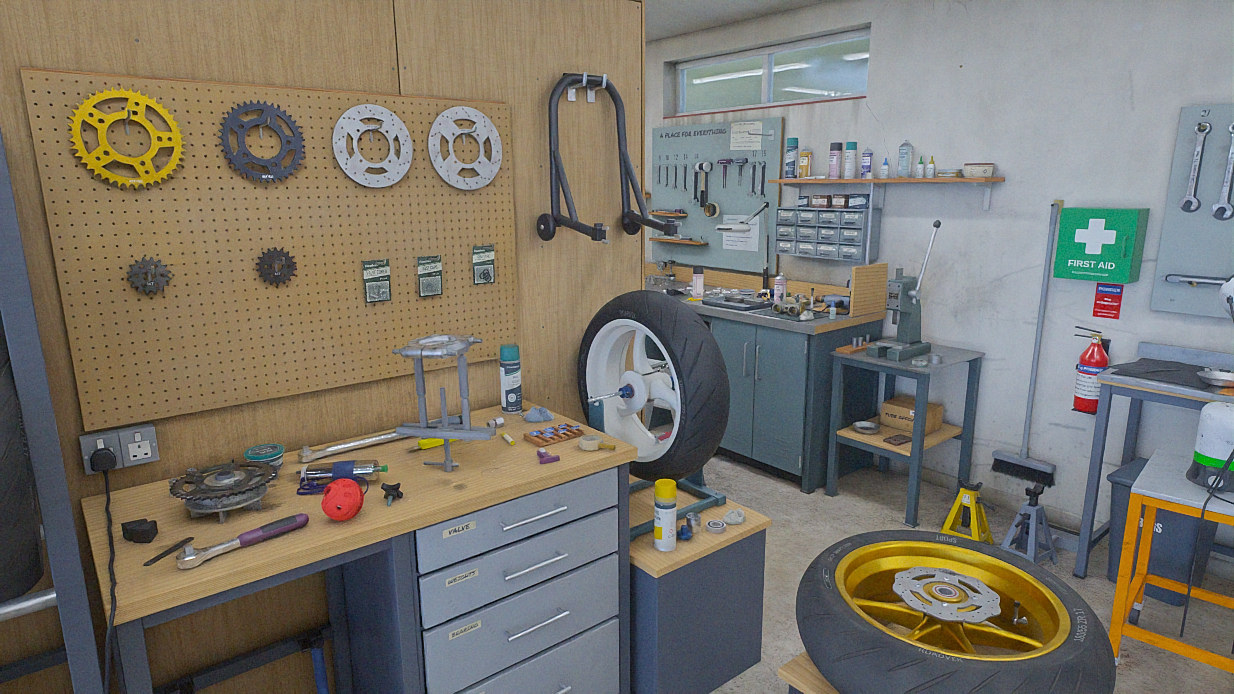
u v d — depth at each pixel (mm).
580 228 2254
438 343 1814
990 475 3660
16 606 1234
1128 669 2431
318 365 2009
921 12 3600
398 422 2205
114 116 1623
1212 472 2192
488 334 2331
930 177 3572
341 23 1919
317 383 2015
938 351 3614
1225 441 2192
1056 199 3252
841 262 4151
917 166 3625
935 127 3625
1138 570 2630
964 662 1354
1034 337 3406
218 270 1816
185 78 1723
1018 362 3477
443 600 1710
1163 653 2512
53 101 1567
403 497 1706
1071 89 3148
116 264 1683
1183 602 2791
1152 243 3002
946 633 1562
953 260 3650
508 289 2350
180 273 1766
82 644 1243
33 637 1718
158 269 1722
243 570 1404
